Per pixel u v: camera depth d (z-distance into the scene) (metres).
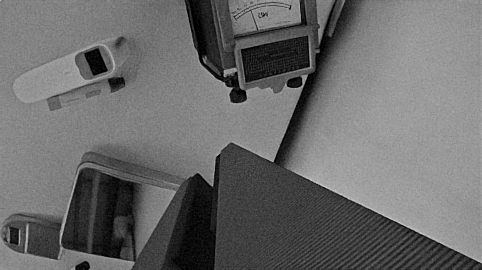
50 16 0.304
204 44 0.330
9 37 0.297
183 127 0.423
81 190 0.362
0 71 0.310
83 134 0.381
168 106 0.402
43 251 0.424
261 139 0.472
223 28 0.257
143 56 0.362
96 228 0.394
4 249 0.417
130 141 0.407
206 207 0.057
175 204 0.057
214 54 0.296
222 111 0.430
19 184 0.380
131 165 0.411
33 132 0.357
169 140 0.425
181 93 0.400
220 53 0.272
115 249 0.420
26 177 0.380
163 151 0.430
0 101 0.325
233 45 0.262
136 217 0.406
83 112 0.369
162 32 0.356
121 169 0.383
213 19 0.258
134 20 0.339
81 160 0.376
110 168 0.375
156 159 0.432
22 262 0.438
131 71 0.366
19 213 0.399
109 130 0.391
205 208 0.056
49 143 0.371
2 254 0.419
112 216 0.393
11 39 0.299
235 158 0.053
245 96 0.324
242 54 0.270
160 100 0.395
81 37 0.328
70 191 0.373
